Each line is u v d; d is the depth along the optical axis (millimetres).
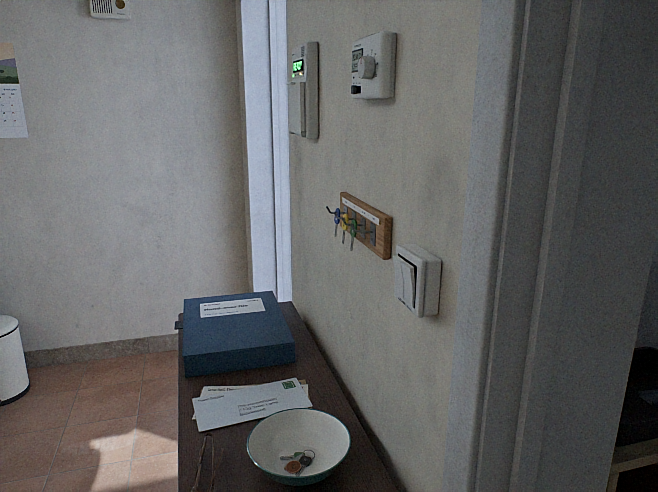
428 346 678
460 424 583
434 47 599
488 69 476
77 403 2324
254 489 763
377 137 797
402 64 688
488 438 565
